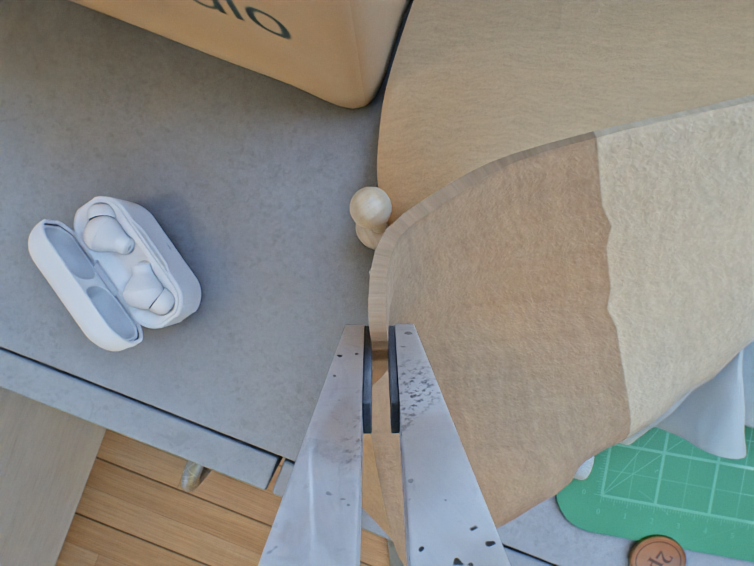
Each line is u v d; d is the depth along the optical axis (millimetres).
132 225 232
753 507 254
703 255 131
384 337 126
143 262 235
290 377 262
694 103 184
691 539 255
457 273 150
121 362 264
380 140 228
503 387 159
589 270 141
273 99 260
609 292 142
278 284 261
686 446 255
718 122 117
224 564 1141
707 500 255
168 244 253
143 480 1143
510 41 215
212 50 242
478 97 208
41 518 913
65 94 262
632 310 142
